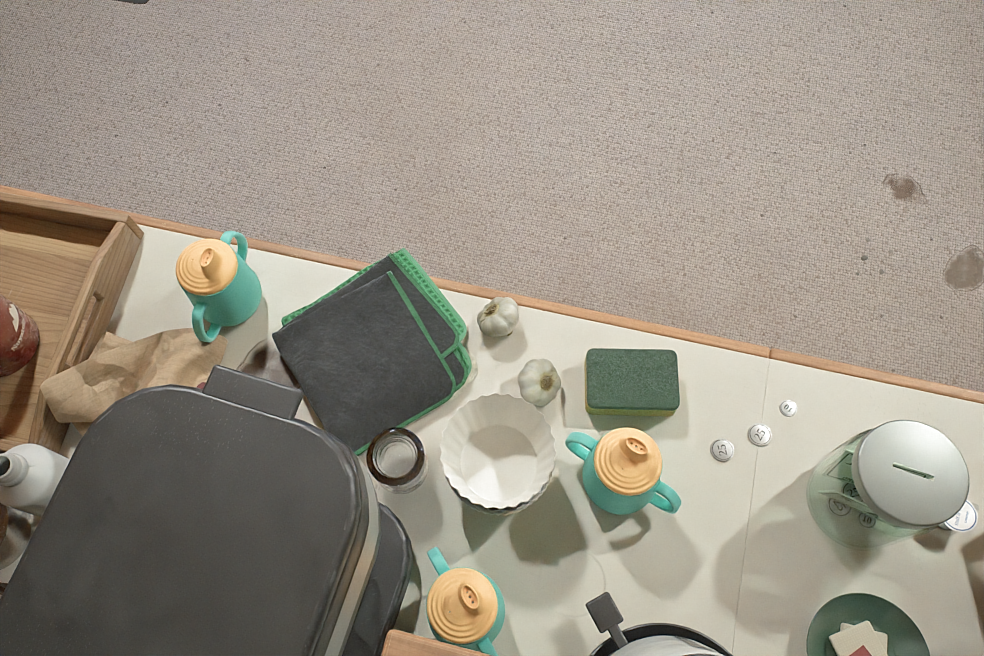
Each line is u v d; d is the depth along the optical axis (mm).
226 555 562
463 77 2186
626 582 870
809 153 2069
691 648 686
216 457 585
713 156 2077
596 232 2016
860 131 2086
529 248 2007
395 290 962
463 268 1995
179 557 563
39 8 2313
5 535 859
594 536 887
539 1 2262
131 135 2160
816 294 1939
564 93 2158
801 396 932
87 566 563
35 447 847
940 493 755
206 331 967
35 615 553
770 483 900
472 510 901
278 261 1013
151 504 576
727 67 2166
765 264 1970
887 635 840
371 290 963
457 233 2029
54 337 979
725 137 2094
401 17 2261
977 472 897
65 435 947
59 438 935
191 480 580
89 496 579
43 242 1024
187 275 900
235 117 2168
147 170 2121
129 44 2261
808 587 862
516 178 2076
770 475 903
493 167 2089
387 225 2043
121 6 2306
